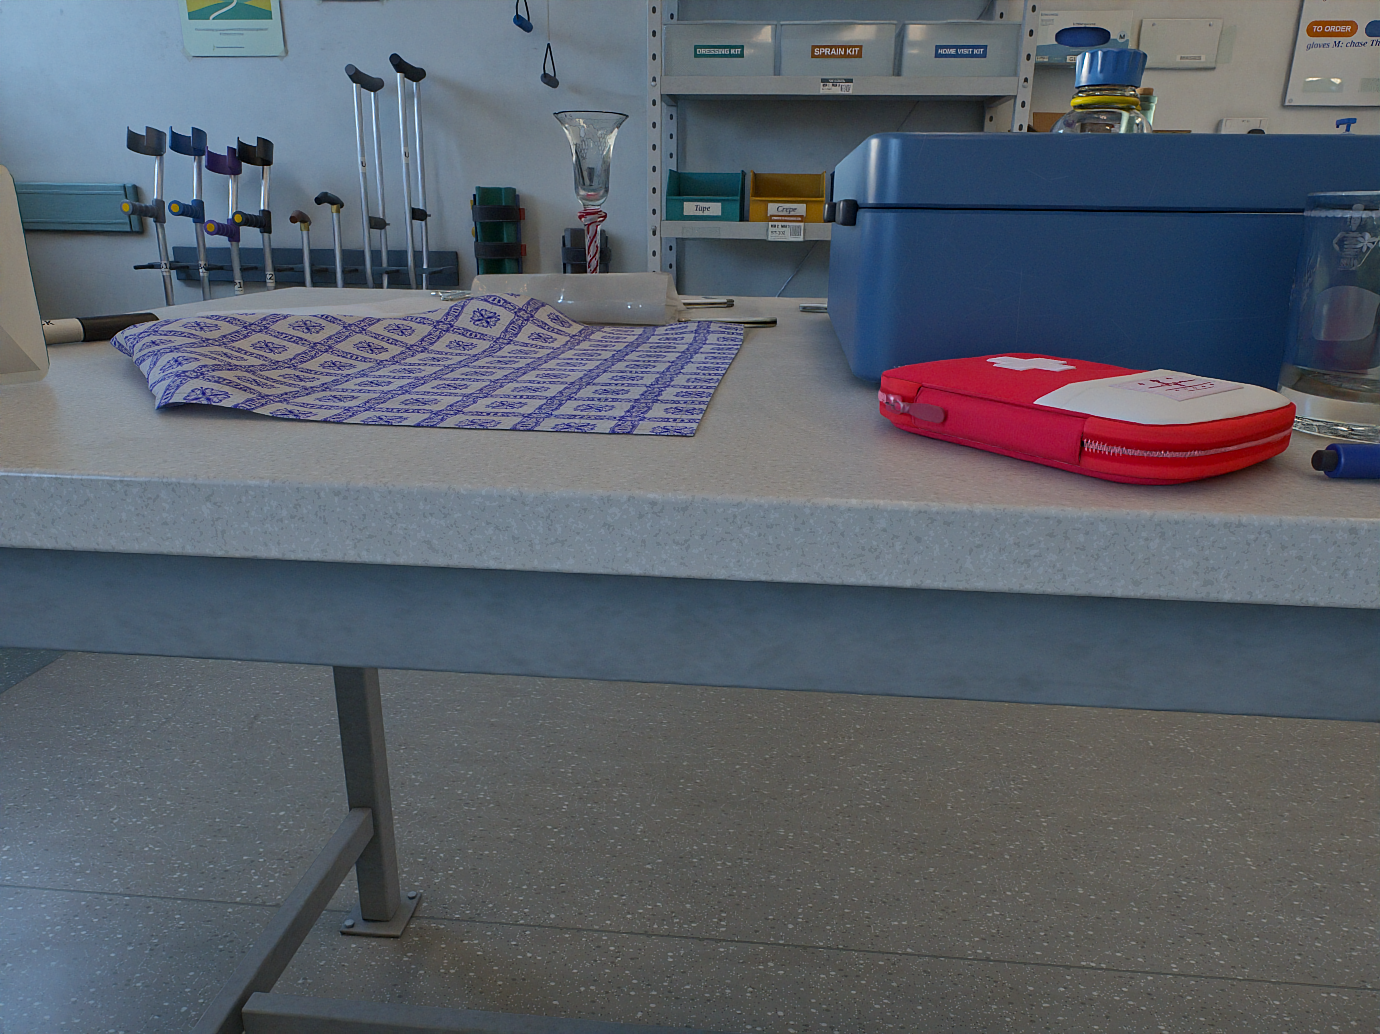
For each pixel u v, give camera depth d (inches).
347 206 112.17
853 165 21.80
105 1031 42.31
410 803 58.74
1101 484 12.86
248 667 75.68
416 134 106.31
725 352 23.99
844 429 15.89
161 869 52.63
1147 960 47.15
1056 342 18.57
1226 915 50.26
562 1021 34.40
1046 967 46.63
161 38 108.26
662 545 12.40
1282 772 63.28
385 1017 34.47
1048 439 13.18
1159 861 54.39
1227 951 47.80
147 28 108.07
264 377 18.61
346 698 44.77
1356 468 13.04
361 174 103.45
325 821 56.92
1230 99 100.55
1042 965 46.76
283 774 61.55
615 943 47.78
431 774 61.77
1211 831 57.11
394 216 112.04
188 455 13.70
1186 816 58.50
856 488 12.52
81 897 50.43
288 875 52.30
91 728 66.61
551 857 54.03
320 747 64.66
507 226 106.83
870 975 45.99
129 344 20.14
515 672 14.87
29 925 48.43
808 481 12.81
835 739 66.50
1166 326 18.29
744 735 66.85
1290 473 13.54
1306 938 48.73
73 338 24.14
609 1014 43.56
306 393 17.94
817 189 103.40
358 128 102.27
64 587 15.12
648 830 56.50
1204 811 59.02
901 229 18.20
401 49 106.35
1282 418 13.38
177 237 115.11
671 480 12.77
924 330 18.72
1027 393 13.90
